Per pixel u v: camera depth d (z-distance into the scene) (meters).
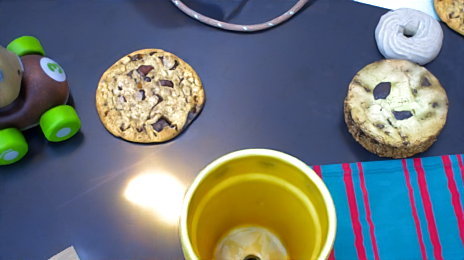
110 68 0.685
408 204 0.639
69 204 0.632
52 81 0.638
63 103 0.655
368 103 0.655
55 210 0.629
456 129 0.674
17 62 0.610
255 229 0.617
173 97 0.669
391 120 0.645
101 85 0.675
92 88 0.682
